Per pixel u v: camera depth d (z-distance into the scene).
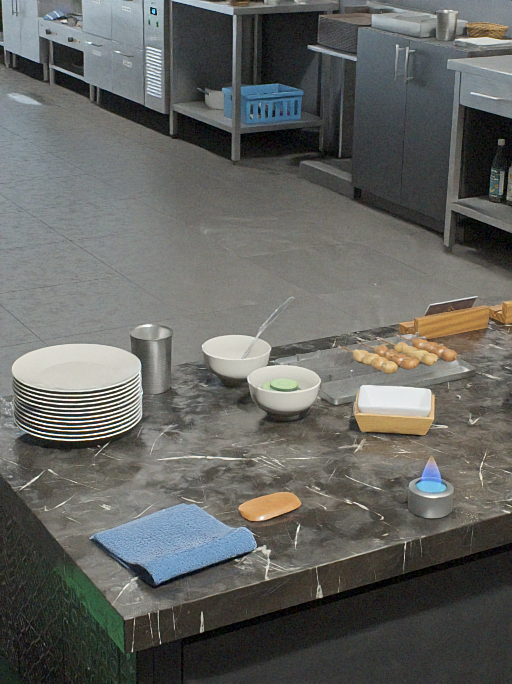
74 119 8.989
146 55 8.526
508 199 6.062
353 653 1.843
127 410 2.049
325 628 1.802
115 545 1.738
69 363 2.126
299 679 1.808
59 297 5.500
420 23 6.520
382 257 6.112
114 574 1.686
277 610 1.772
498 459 2.022
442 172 6.332
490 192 6.122
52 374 2.081
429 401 2.100
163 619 1.618
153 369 2.216
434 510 1.834
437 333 2.515
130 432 2.090
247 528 1.805
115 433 2.035
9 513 1.935
